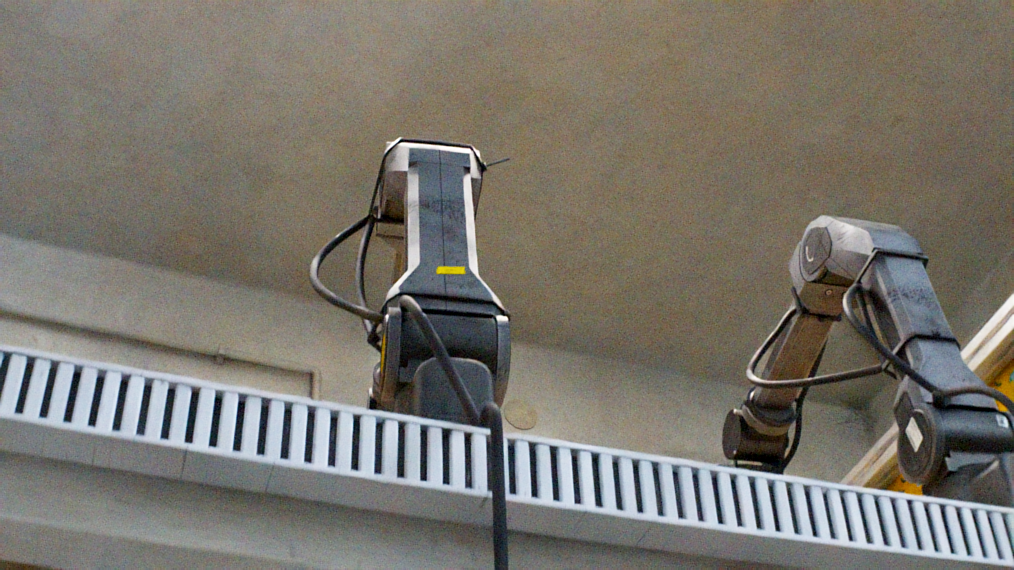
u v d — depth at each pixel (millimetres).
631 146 2801
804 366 1313
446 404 778
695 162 2842
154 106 2670
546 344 3319
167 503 664
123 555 659
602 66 2628
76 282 2946
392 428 692
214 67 2597
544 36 2565
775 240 3040
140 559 662
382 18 2518
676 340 3323
